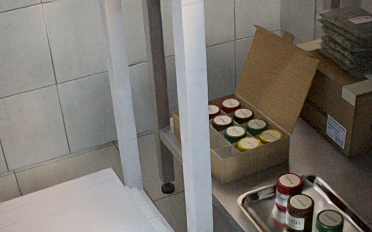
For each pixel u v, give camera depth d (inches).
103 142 69.45
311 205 40.41
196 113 33.39
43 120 64.37
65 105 64.77
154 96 53.84
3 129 62.57
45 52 60.68
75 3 59.65
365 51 48.31
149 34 50.35
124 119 48.11
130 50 65.28
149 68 52.95
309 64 47.03
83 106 65.89
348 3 59.17
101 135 68.86
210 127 51.92
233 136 49.28
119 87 46.44
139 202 50.05
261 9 70.85
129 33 64.21
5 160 64.58
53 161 66.92
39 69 61.27
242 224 42.64
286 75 49.48
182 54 31.40
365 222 40.58
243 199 44.23
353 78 48.72
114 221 41.99
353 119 47.11
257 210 43.87
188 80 32.03
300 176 46.13
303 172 48.01
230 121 51.59
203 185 36.37
